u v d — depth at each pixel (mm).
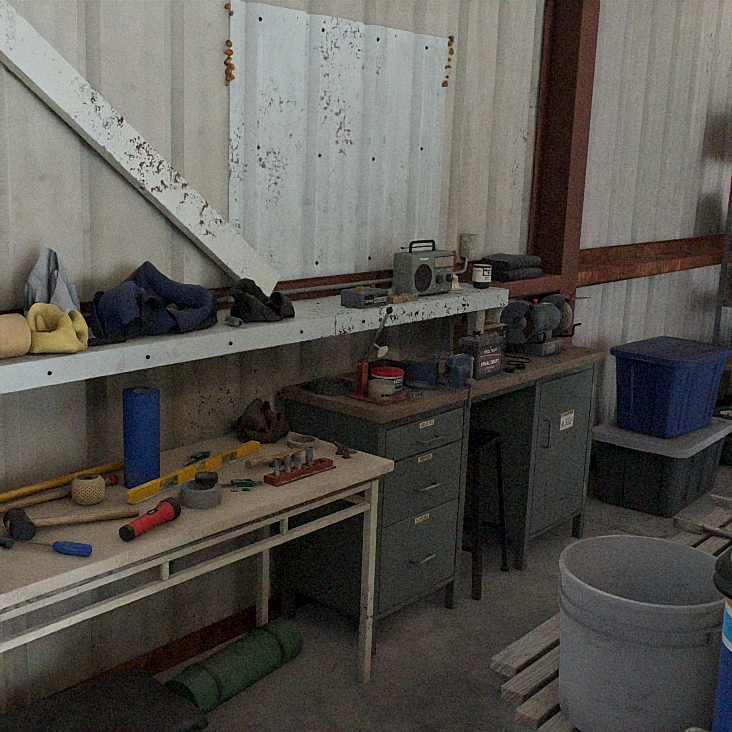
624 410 5139
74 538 2466
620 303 5723
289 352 3647
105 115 2779
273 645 3344
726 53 6312
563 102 4663
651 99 5591
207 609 3541
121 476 2934
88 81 2849
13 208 2706
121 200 2976
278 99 3384
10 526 2429
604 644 1651
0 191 2685
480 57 4258
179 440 3326
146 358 2721
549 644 2028
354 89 3669
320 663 3443
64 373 2526
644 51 5425
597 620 1653
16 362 2430
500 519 4235
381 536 3437
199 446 3253
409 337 4201
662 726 1653
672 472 4888
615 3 5088
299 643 3443
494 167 4509
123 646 3270
